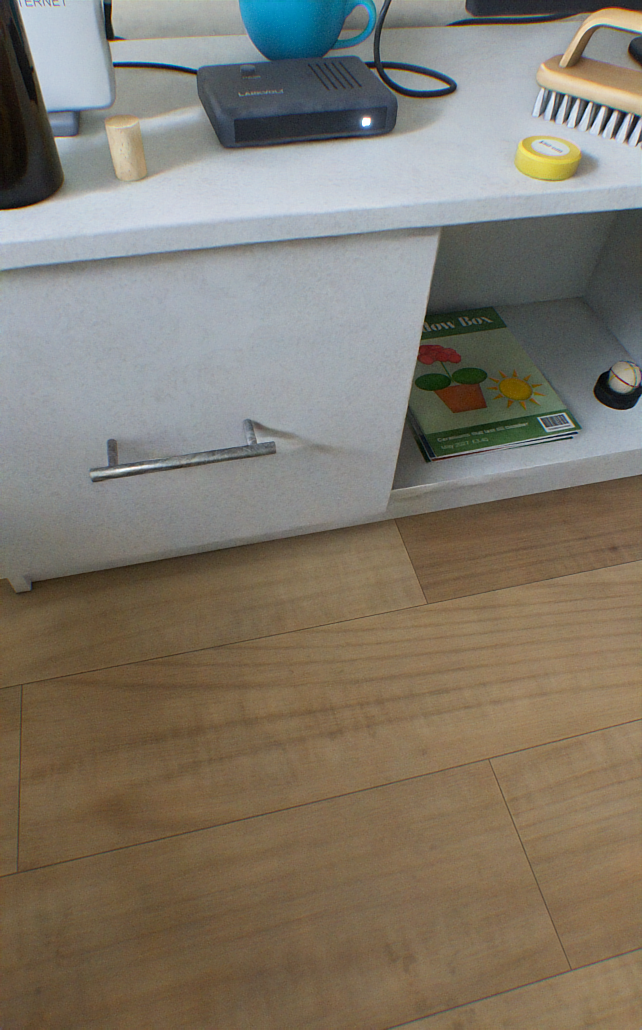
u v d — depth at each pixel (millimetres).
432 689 729
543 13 569
